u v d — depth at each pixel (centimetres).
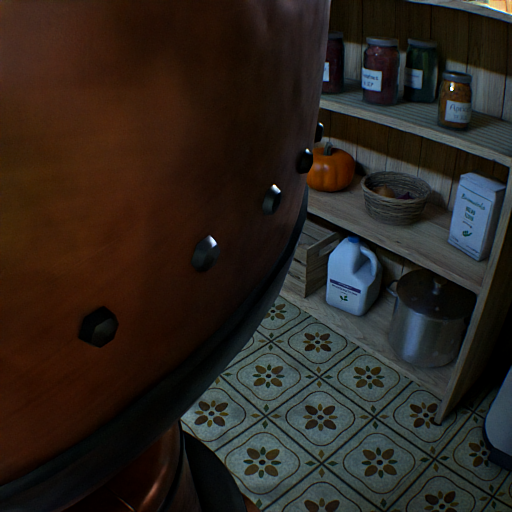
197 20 6.5
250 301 12.5
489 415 116.3
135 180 6.8
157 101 6.5
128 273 7.5
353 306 147.1
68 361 7.2
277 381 142.0
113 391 8.7
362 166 149.0
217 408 133.5
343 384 139.6
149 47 5.9
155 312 8.7
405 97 115.1
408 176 129.5
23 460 7.5
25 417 7.0
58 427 7.8
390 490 106.7
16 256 5.6
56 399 7.4
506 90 99.5
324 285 163.4
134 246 7.4
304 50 10.3
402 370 128.3
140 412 9.5
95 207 6.4
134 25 5.6
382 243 116.7
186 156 7.6
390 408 130.3
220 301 10.9
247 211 10.3
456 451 114.4
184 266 8.9
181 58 6.5
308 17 9.9
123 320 8.0
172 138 7.1
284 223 13.4
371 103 110.3
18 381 6.5
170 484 29.1
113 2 5.1
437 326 118.1
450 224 121.9
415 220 122.3
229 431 126.2
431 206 131.2
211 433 125.7
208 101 7.5
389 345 136.5
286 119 10.5
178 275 8.8
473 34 99.4
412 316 121.5
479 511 95.6
